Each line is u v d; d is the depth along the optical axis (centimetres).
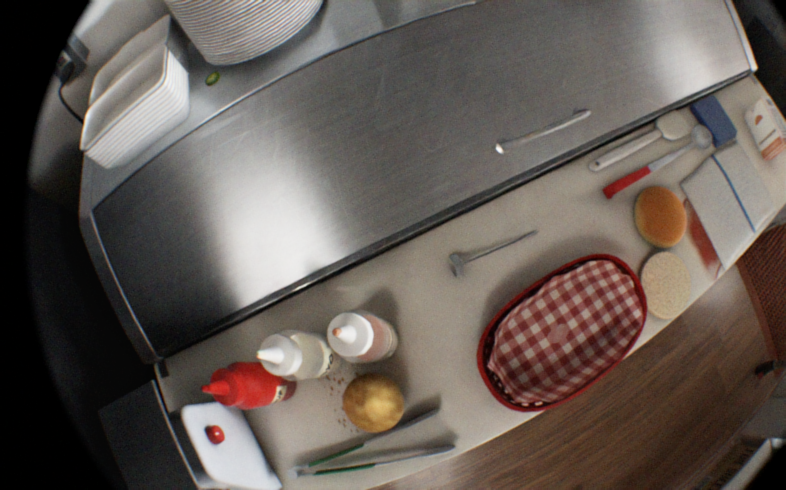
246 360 47.5
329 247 48.5
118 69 40.0
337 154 47.0
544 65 50.0
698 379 121.1
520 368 45.5
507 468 117.8
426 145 48.8
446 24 46.7
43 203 36.6
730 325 126.6
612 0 50.3
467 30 47.3
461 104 48.8
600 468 114.1
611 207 52.1
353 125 46.8
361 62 45.6
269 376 39.1
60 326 33.9
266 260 47.2
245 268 46.8
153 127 38.8
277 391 40.0
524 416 43.8
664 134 54.5
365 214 48.8
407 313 49.0
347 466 42.5
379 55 45.9
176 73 38.4
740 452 76.9
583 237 50.9
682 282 46.1
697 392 119.2
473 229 52.1
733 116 57.1
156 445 27.0
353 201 48.2
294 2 40.3
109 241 41.7
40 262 33.0
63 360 31.6
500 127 50.2
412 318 48.7
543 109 50.9
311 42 45.6
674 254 47.6
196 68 46.7
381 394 40.3
